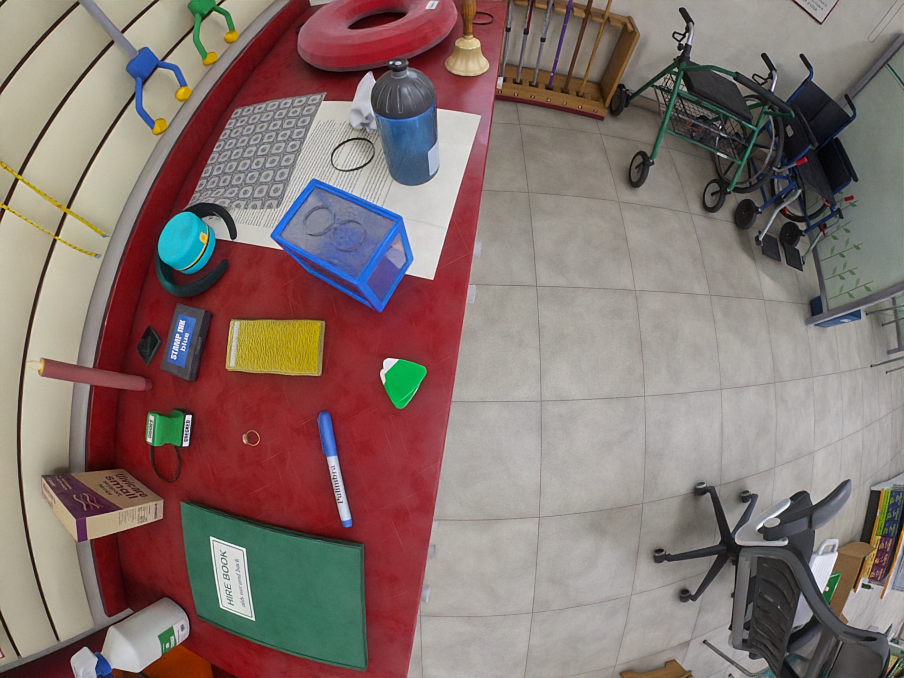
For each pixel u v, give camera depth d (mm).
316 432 368
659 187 1439
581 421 1199
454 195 435
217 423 368
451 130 463
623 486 1138
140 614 221
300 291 406
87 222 243
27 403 182
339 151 456
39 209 177
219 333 394
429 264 413
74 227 245
